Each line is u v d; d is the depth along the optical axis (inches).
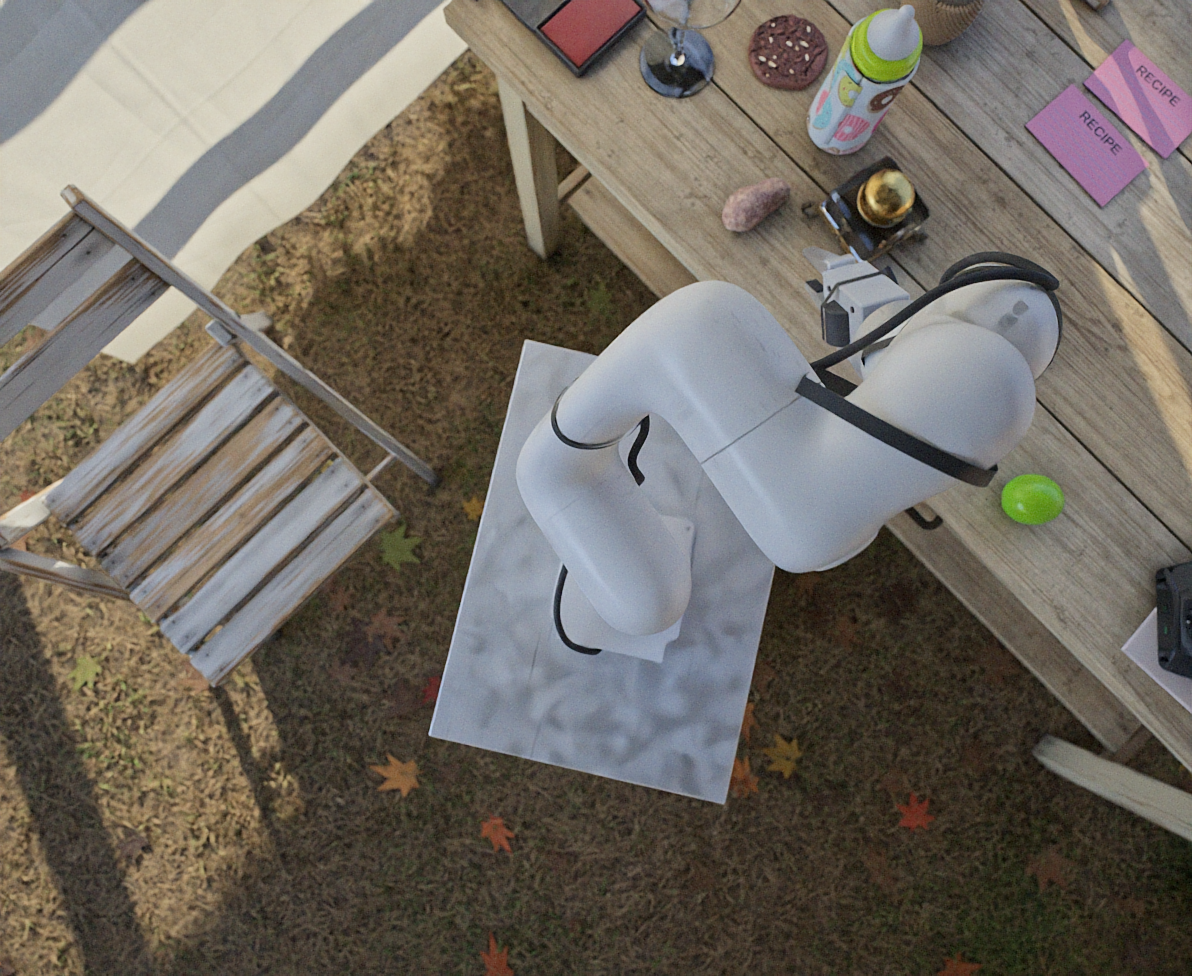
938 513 36.27
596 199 59.13
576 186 60.40
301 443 47.18
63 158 44.18
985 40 37.36
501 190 66.56
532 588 33.86
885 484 15.94
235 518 46.74
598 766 33.30
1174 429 36.00
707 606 33.94
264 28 48.57
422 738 63.15
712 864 62.74
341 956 61.75
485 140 67.08
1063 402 36.00
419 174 66.99
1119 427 35.96
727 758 33.43
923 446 15.56
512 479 34.22
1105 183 36.78
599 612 24.12
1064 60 37.36
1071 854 63.29
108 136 45.50
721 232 36.32
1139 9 37.63
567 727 33.40
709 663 33.74
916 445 15.58
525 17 36.87
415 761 63.01
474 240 66.56
